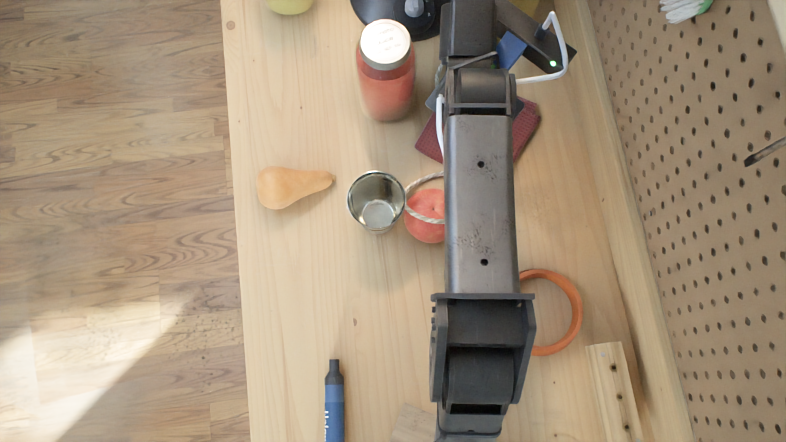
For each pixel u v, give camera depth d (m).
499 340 0.475
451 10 0.594
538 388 0.863
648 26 0.696
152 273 1.801
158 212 1.850
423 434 0.833
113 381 1.721
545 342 0.879
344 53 1.001
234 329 1.758
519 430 0.848
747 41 0.526
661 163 0.708
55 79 1.967
